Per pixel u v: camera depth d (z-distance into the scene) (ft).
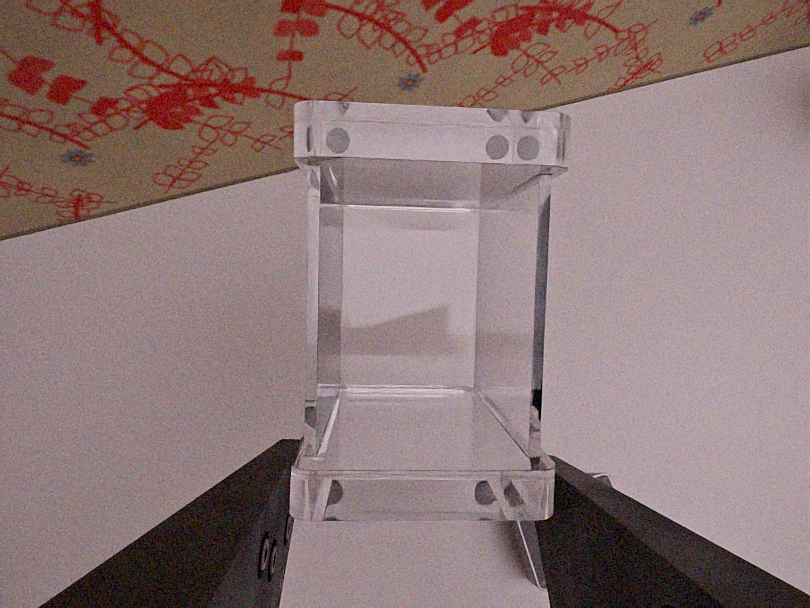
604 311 1.212
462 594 1.033
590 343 1.189
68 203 1.167
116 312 1.176
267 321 1.180
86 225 1.234
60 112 0.932
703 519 1.087
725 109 1.384
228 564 0.249
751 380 1.175
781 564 1.067
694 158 1.338
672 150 1.343
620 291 1.227
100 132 1.002
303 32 0.924
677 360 1.183
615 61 1.266
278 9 0.867
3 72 0.829
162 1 0.796
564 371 1.168
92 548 1.037
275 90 1.032
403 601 1.027
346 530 1.060
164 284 1.198
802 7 1.282
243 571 0.278
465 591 1.035
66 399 1.118
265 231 1.243
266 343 1.166
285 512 0.425
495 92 1.242
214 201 1.262
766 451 1.131
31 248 1.213
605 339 1.192
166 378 1.137
